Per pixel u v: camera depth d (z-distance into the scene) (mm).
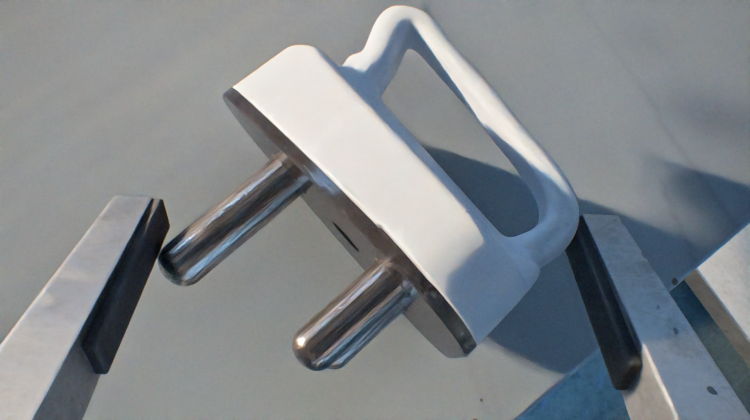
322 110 88
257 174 100
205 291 117
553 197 96
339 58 123
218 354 117
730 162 133
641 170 130
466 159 125
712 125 133
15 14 115
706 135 132
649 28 132
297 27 122
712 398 72
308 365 79
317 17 123
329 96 89
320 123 86
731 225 132
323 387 119
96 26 117
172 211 117
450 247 74
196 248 96
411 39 110
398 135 83
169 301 116
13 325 112
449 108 125
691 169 132
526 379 124
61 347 74
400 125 102
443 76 110
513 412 123
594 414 955
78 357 76
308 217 120
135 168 117
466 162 125
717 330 990
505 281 76
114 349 82
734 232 132
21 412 66
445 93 125
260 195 98
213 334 117
